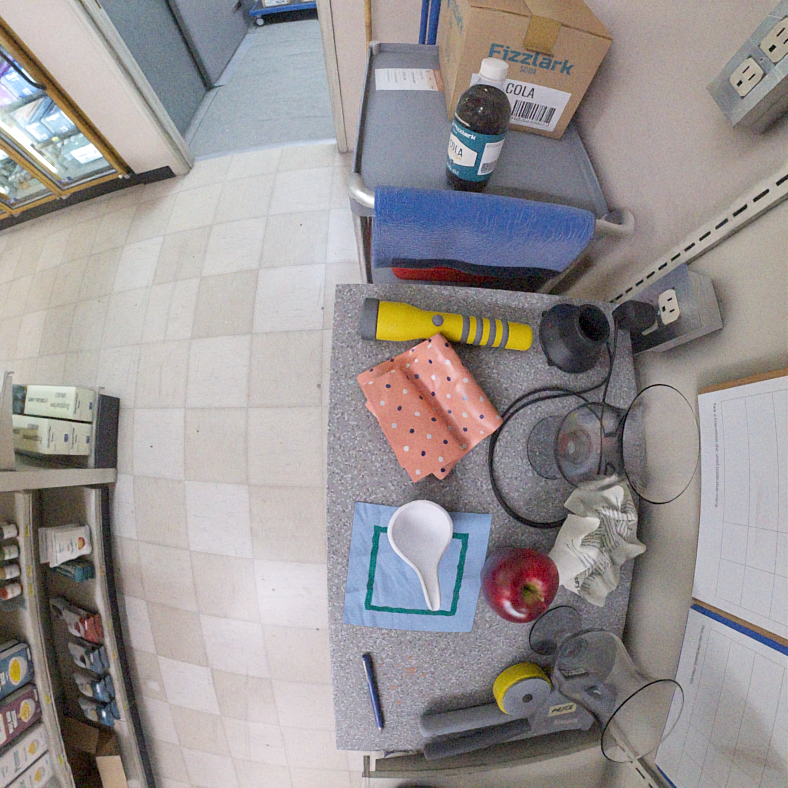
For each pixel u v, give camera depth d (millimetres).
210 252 1379
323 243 1388
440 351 342
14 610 618
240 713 1009
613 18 316
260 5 1684
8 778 373
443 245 443
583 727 261
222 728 984
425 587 273
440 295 393
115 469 1184
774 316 176
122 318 1319
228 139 1523
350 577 335
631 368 383
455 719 279
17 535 671
